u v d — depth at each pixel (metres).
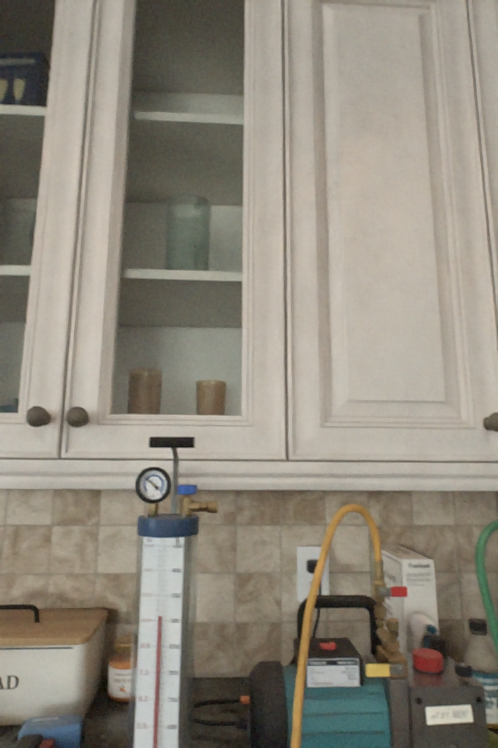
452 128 0.909
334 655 0.651
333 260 0.856
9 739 0.782
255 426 0.784
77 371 0.788
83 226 0.833
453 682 0.642
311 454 0.783
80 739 0.753
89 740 0.780
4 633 0.865
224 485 0.770
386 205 0.873
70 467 0.756
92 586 1.041
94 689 0.914
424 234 0.866
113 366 0.800
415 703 0.624
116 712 0.870
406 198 0.878
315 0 0.952
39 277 0.812
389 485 0.784
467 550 1.099
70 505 1.069
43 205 0.837
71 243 0.823
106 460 0.760
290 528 1.086
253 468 0.771
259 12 0.935
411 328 0.832
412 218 0.871
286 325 0.828
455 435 0.801
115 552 1.056
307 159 0.883
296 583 1.065
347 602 0.721
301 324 0.825
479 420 0.808
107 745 0.767
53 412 0.774
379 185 0.880
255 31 0.925
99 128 0.873
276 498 1.097
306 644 0.628
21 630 0.882
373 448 0.792
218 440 0.781
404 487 0.786
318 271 0.841
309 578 1.051
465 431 0.802
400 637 0.903
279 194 0.865
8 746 0.762
